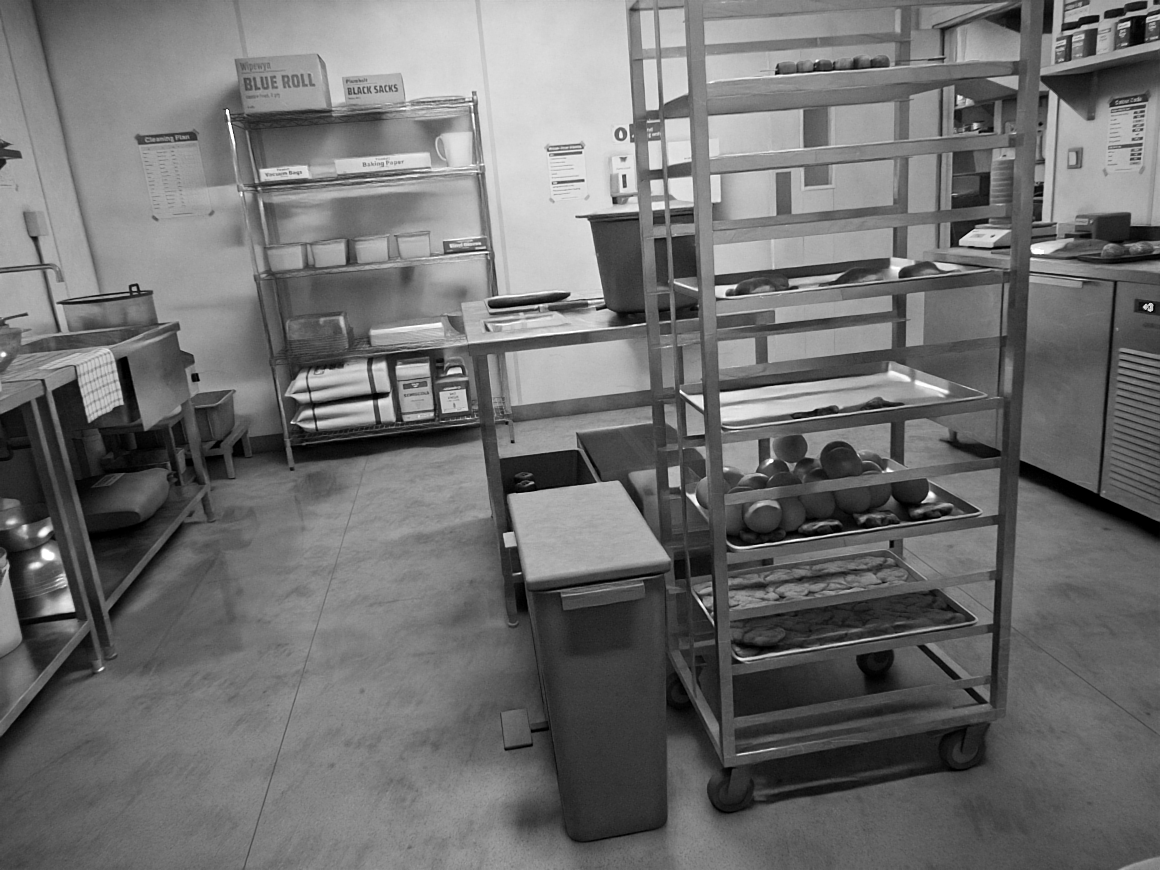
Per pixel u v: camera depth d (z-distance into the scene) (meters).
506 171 4.795
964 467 1.683
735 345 5.256
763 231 1.504
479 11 4.569
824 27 4.866
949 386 1.790
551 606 1.589
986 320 3.504
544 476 3.360
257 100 4.165
